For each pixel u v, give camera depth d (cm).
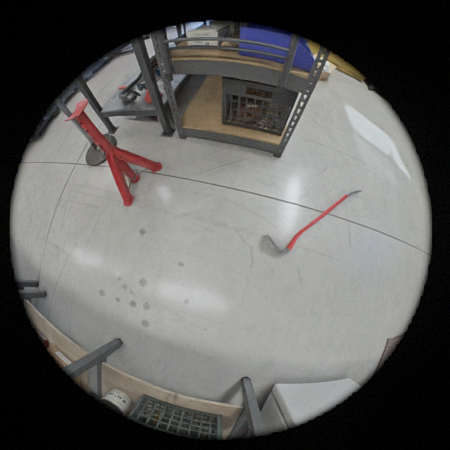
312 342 65.8
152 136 92.0
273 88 53.5
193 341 67.1
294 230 78.3
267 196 82.5
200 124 81.3
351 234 77.6
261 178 84.5
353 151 90.6
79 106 36.6
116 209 81.3
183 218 79.9
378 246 75.9
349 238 77.2
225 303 71.1
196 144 89.7
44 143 99.2
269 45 28.6
